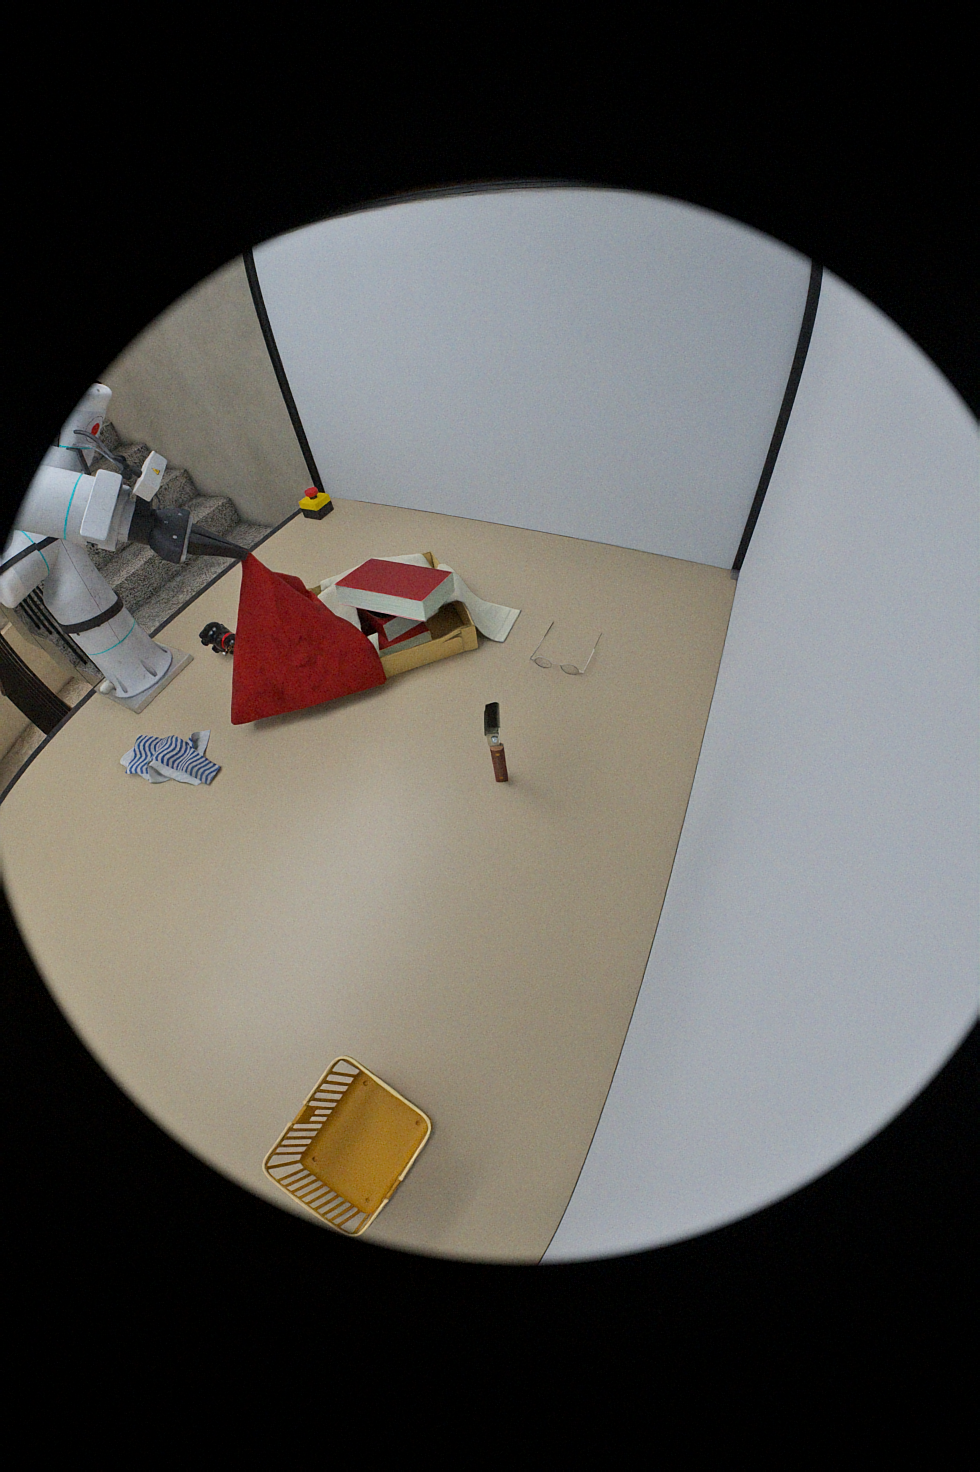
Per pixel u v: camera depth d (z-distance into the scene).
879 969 0.126
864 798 0.174
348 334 1.038
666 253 0.709
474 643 1.000
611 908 0.677
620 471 1.071
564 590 1.123
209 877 0.727
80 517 0.545
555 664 0.977
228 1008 0.606
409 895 0.702
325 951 0.655
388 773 0.834
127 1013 0.594
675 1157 0.226
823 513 0.376
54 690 4.219
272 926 0.678
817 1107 0.125
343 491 1.442
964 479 0.144
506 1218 0.456
